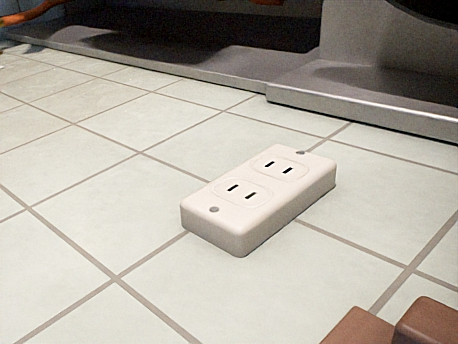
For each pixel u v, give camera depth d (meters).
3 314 0.211
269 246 0.229
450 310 0.151
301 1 0.606
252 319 0.190
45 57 0.658
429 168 0.272
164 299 0.206
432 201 0.244
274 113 0.374
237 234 0.217
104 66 0.572
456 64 0.342
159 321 0.195
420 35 0.353
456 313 0.150
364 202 0.251
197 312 0.197
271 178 0.252
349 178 0.274
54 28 0.786
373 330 0.175
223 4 0.710
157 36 0.622
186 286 0.212
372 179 0.270
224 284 0.210
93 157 0.346
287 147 0.282
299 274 0.209
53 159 0.352
